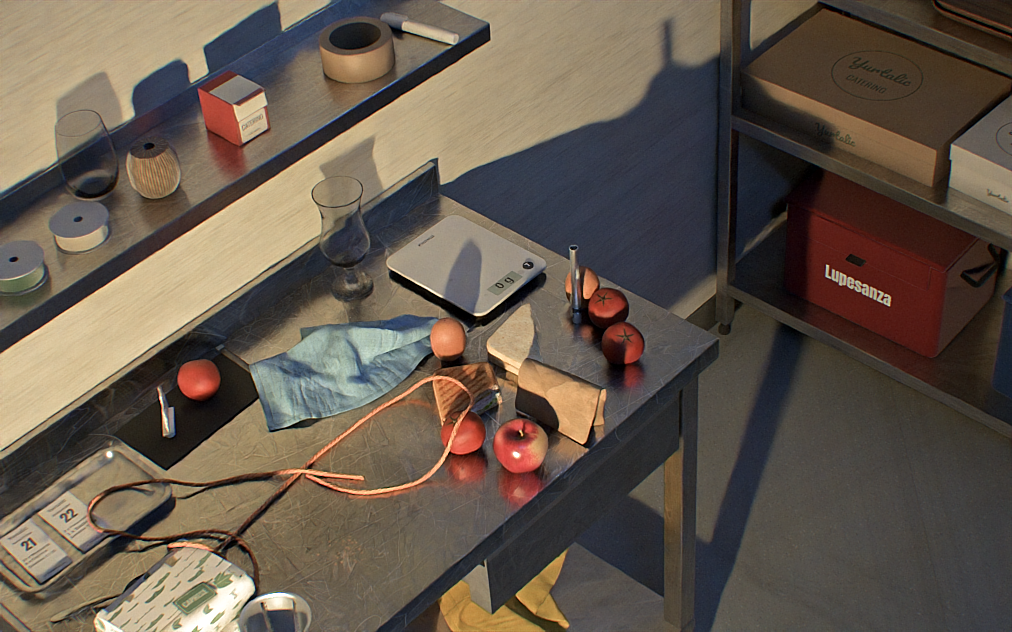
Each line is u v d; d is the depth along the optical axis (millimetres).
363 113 2408
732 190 3637
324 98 2410
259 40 2477
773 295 3759
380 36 2437
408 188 2855
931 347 3547
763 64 3471
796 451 3610
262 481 2424
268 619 2229
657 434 2625
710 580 3356
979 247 3504
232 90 2313
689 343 2589
